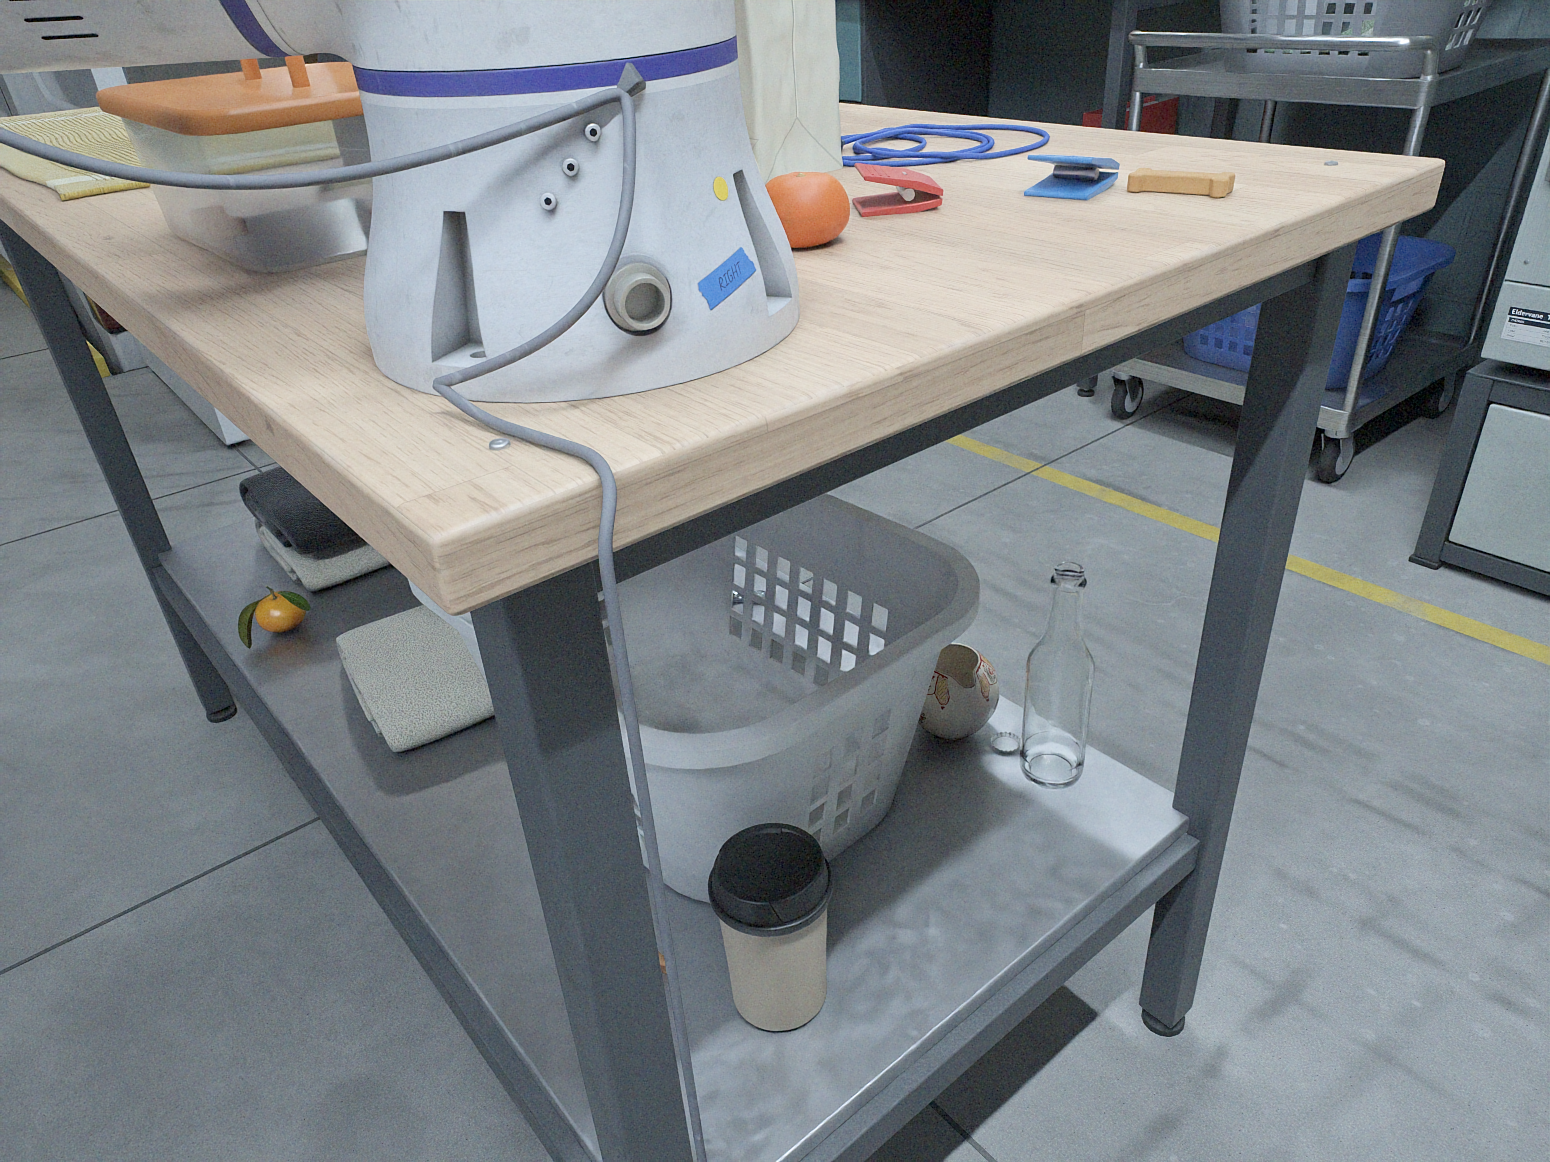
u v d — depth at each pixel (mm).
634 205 420
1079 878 941
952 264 571
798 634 1288
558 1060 819
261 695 1250
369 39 406
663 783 821
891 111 1022
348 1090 1148
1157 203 655
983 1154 1047
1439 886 1294
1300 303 740
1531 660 1651
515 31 386
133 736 1695
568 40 390
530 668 423
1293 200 640
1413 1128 1049
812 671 1134
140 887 1418
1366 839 1363
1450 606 1784
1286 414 777
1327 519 2050
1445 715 1554
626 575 445
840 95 2875
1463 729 1527
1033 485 2244
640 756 408
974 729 1079
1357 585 1852
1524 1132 1041
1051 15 2864
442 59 394
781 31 732
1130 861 954
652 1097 583
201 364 520
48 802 1574
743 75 738
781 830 811
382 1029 1209
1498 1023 1138
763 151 753
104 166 361
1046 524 2099
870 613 1048
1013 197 693
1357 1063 1108
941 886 942
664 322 433
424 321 436
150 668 1855
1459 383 2435
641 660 1249
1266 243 600
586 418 419
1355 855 1341
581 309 398
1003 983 868
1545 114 2076
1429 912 1263
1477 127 2233
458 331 452
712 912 932
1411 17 1840
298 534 1400
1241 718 928
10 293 4044
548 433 409
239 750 1649
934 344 468
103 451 1469
